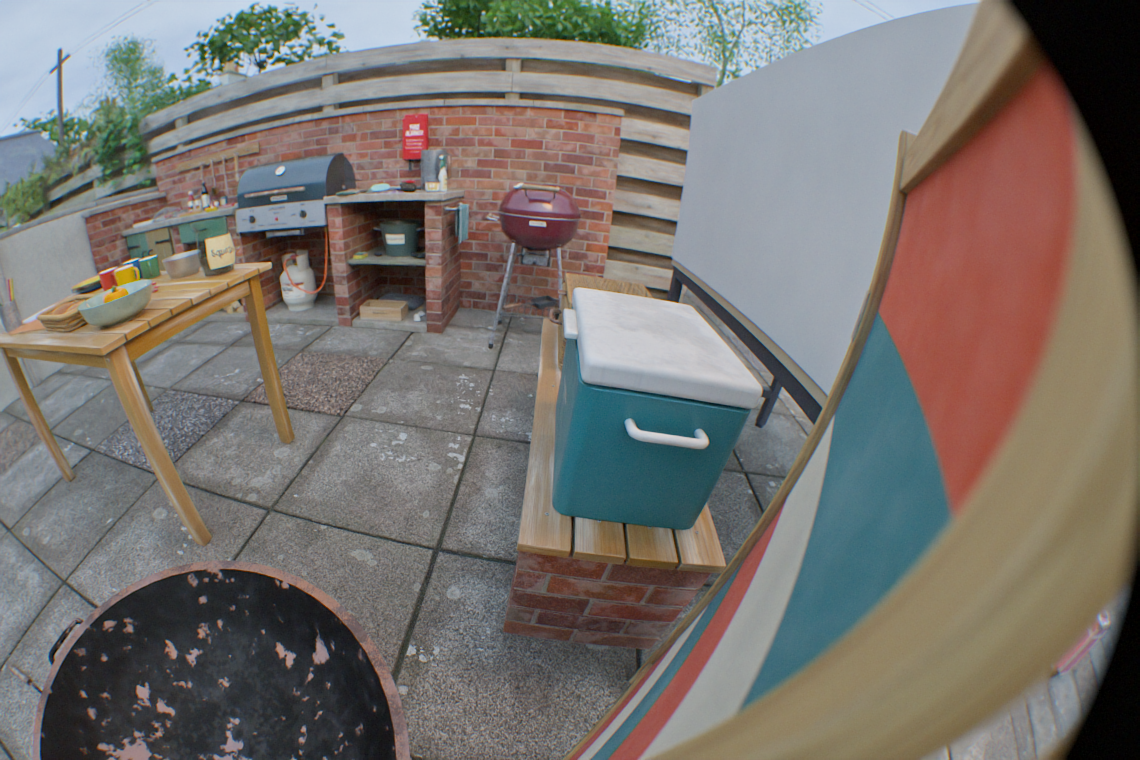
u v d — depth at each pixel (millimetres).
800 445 1610
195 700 512
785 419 1809
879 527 100
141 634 521
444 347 2394
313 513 1280
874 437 156
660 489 647
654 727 250
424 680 841
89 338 721
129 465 1429
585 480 673
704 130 1026
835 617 98
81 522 1127
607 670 847
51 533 1052
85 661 419
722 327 3008
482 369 2178
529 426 1723
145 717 443
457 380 2054
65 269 2162
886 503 103
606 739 422
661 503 664
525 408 1842
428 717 763
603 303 778
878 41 195
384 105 2210
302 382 2024
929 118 85
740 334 901
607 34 5181
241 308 2860
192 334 2684
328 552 1152
